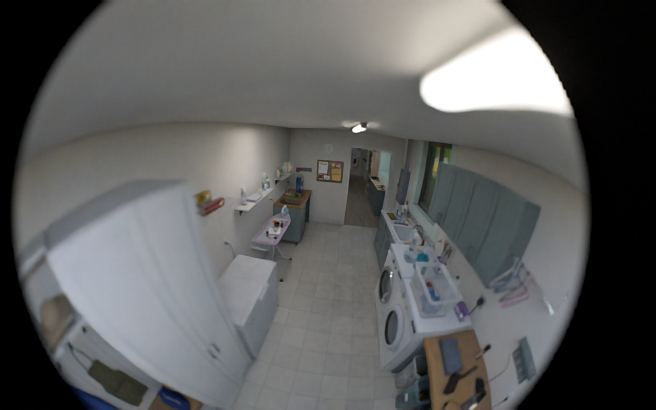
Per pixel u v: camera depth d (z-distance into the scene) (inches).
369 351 67.67
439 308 44.45
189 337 27.67
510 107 6.40
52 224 8.65
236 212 89.18
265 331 74.51
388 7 3.65
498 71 2.48
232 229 86.82
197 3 3.02
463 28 2.45
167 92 15.21
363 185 345.94
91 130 14.66
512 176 29.42
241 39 7.82
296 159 172.38
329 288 109.97
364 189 319.95
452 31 3.22
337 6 4.50
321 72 15.23
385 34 6.26
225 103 29.96
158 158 39.22
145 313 18.36
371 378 53.83
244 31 6.85
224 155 72.05
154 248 21.57
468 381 18.91
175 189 25.34
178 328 25.34
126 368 19.28
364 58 10.48
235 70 13.66
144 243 19.61
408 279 63.64
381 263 117.87
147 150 34.73
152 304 20.23
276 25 6.57
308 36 8.00
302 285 112.30
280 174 142.61
